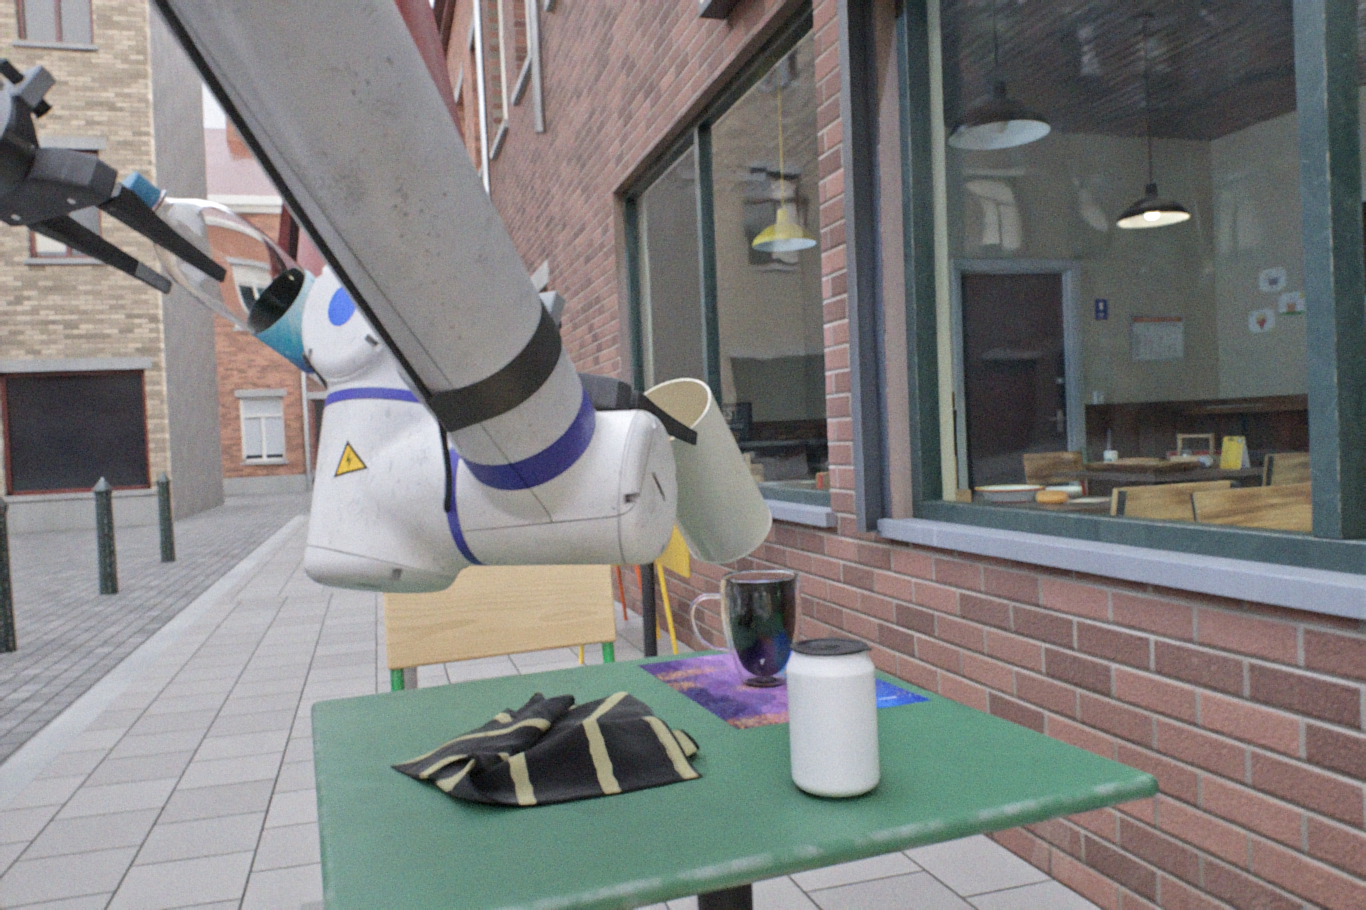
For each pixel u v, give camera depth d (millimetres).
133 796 3067
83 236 861
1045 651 2237
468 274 487
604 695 1079
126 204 800
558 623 1702
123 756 3489
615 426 624
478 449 571
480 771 801
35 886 2433
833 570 3248
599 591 1735
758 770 820
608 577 1744
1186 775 1859
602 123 6026
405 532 653
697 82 4316
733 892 946
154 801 3016
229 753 3481
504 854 678
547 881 633
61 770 3351
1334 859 1568
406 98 429
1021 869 2310
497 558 655
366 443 665
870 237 2887
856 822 706
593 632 1722
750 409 8045
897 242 2850
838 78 3058
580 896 615
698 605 4664
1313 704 1593
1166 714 1901
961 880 2269
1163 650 1900
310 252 1835
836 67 3068
